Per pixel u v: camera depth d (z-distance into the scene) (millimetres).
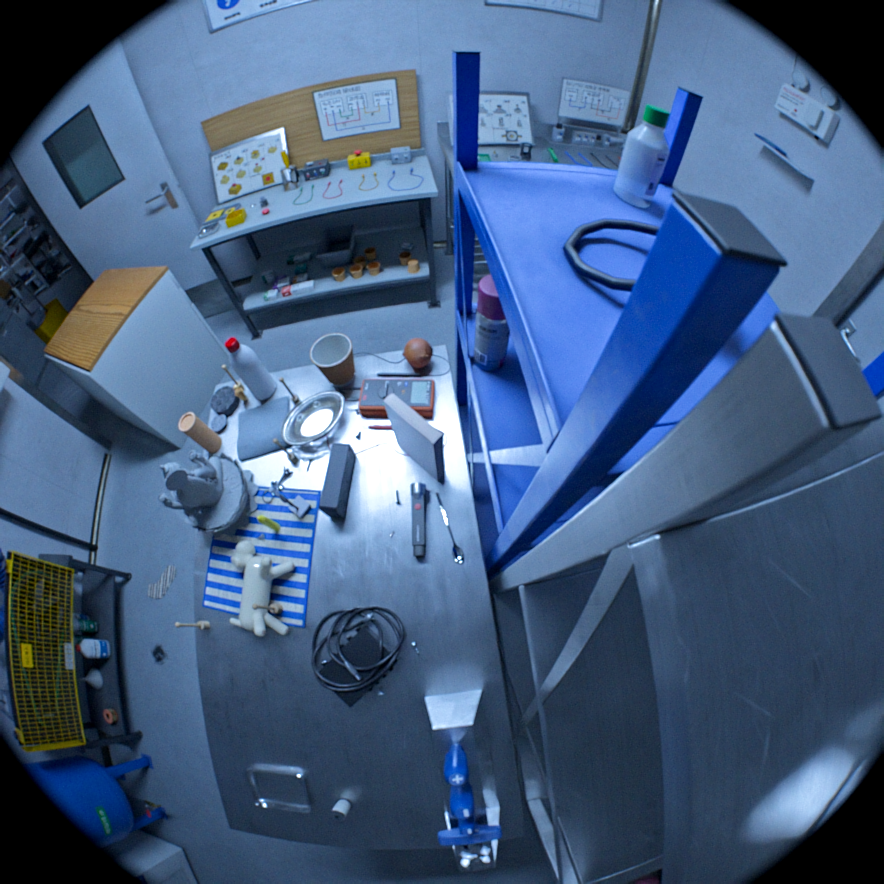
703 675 116
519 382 715
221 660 623
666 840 94
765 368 74
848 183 460
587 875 259
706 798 88
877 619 107
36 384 2044
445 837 309
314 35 905
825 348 61
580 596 454
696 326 109
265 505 769
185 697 1192
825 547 133
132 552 1481
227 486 721
